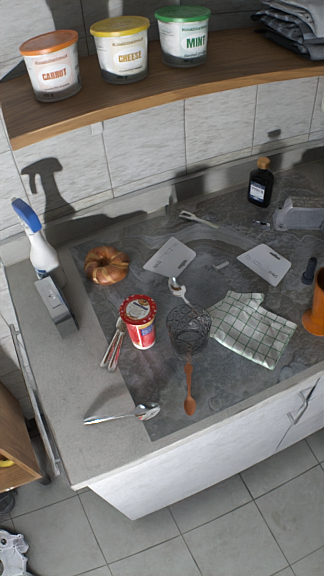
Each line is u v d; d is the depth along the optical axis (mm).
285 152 1137
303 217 1026
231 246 1026
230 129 1019
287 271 979
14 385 1478
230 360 856
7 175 848
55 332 906
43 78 561
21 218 805
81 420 794
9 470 1393
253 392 816
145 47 586
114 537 1453
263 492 1535
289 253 1010
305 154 1177
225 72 636
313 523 1451
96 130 854
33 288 976
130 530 1468
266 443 1272
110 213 1047
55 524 1478
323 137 1177
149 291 958
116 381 839
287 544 1413
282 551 1399
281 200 1116
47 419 797
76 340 894
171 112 909
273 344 871
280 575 1345
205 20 585
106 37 545
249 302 918
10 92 640
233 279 970
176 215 1092
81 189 973
